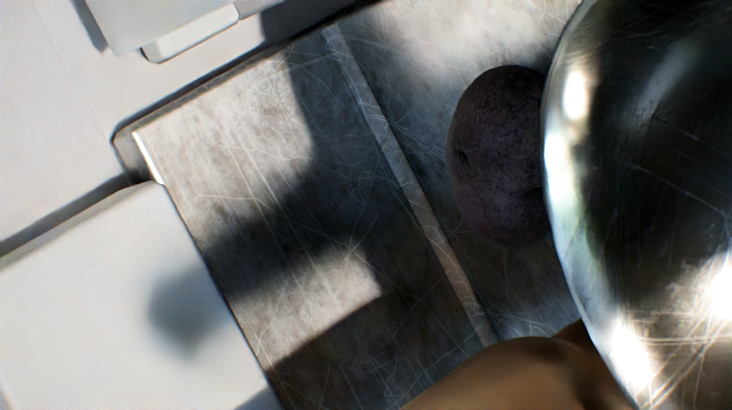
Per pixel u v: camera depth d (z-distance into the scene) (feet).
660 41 1.750
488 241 2.270
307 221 2.492
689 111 1.828
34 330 2.228
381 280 2.536
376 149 2.554
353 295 2.513
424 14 2.358
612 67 1.748
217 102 2.447
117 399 2.269
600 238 1.852
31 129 2.405
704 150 1.856
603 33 1.692
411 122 2.501
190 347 2.321
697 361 1.886
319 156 2.511
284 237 2.473
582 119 1.778
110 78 2.465
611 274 1.865
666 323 1.884
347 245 2.517
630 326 1.874
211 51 2.539
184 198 2.411
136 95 2.480
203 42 2.535
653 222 1.869
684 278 1.888
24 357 2.219
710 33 1.763
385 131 2.553
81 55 2.449
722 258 1.893
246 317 2.434
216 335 2.340
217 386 2.333
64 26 2.442
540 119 1.759
